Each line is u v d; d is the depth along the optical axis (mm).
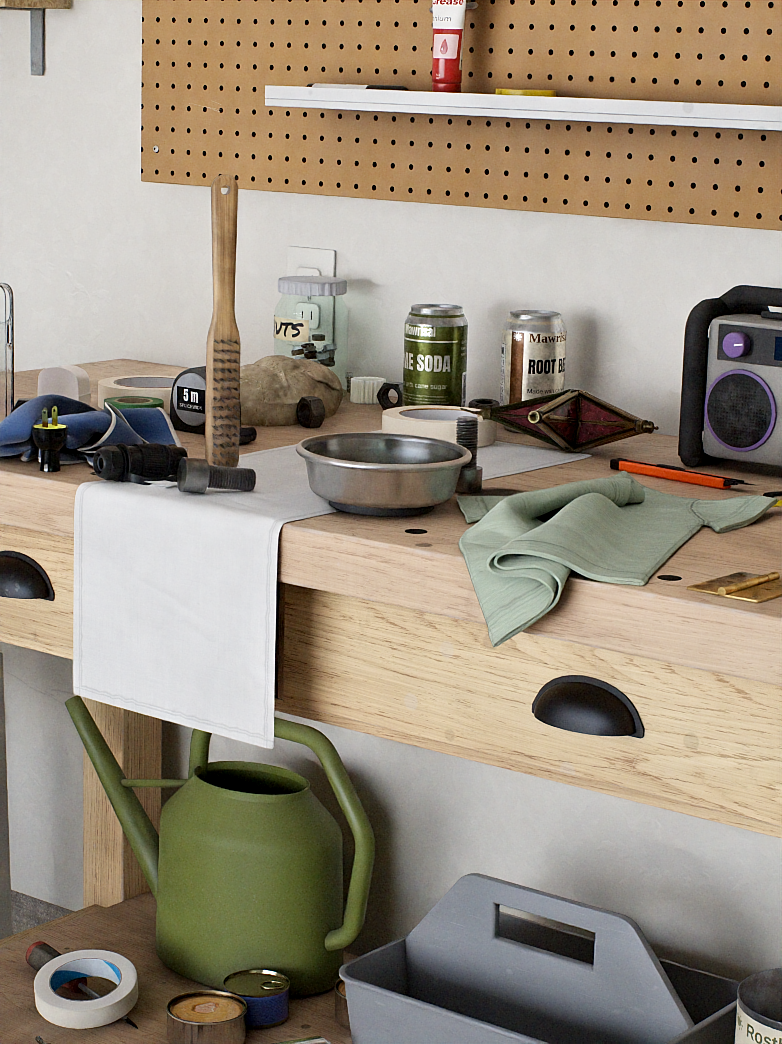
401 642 1927
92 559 2050
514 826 2621
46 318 2969
